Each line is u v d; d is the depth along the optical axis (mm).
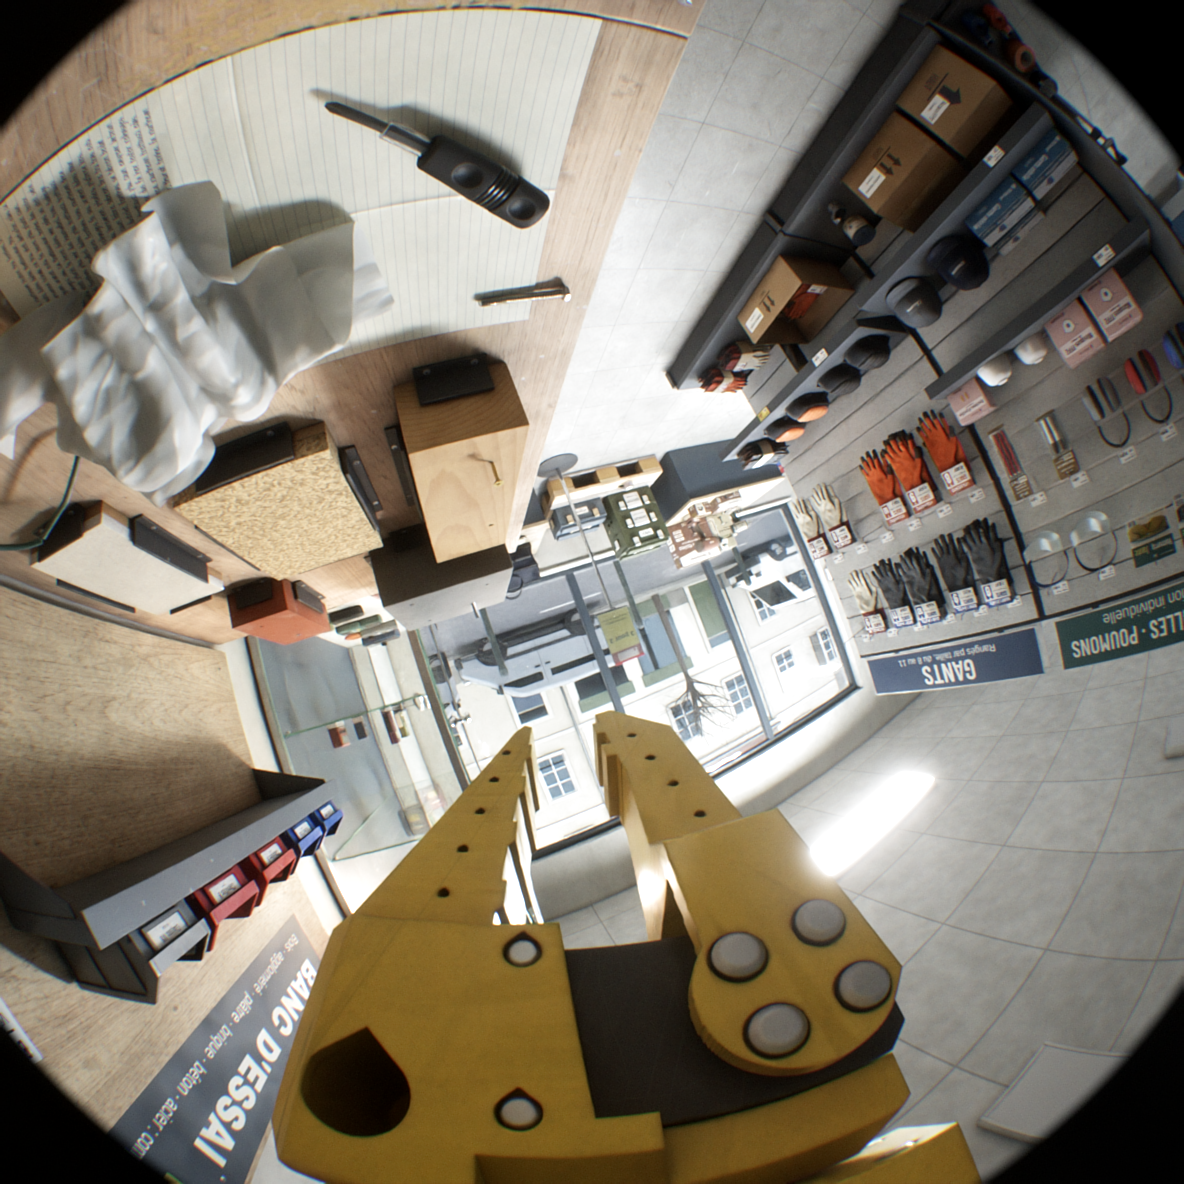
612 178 207
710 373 1899
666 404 2424
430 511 438
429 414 335
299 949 516
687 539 3518
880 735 3544
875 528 1644
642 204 1040
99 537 255
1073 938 495
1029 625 1076
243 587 559
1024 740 1961
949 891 1304
